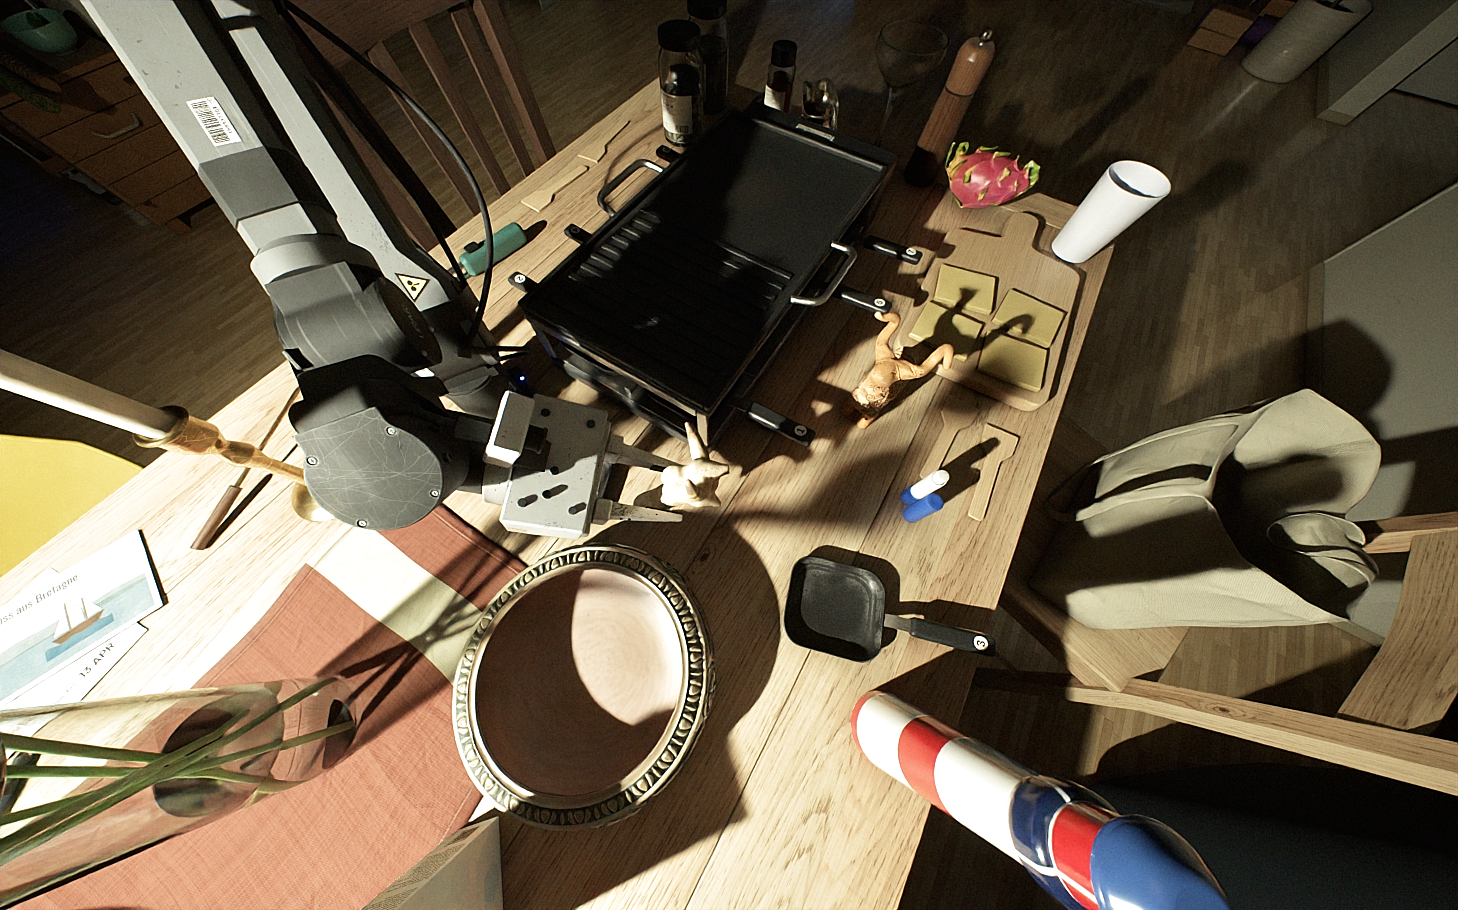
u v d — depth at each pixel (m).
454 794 0.332
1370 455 0.493
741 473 0.451
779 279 0.415
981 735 0.984
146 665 0.366
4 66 1.192
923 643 0.384
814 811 0.332
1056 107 2.089
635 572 0.344
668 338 0.383
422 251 0.377
